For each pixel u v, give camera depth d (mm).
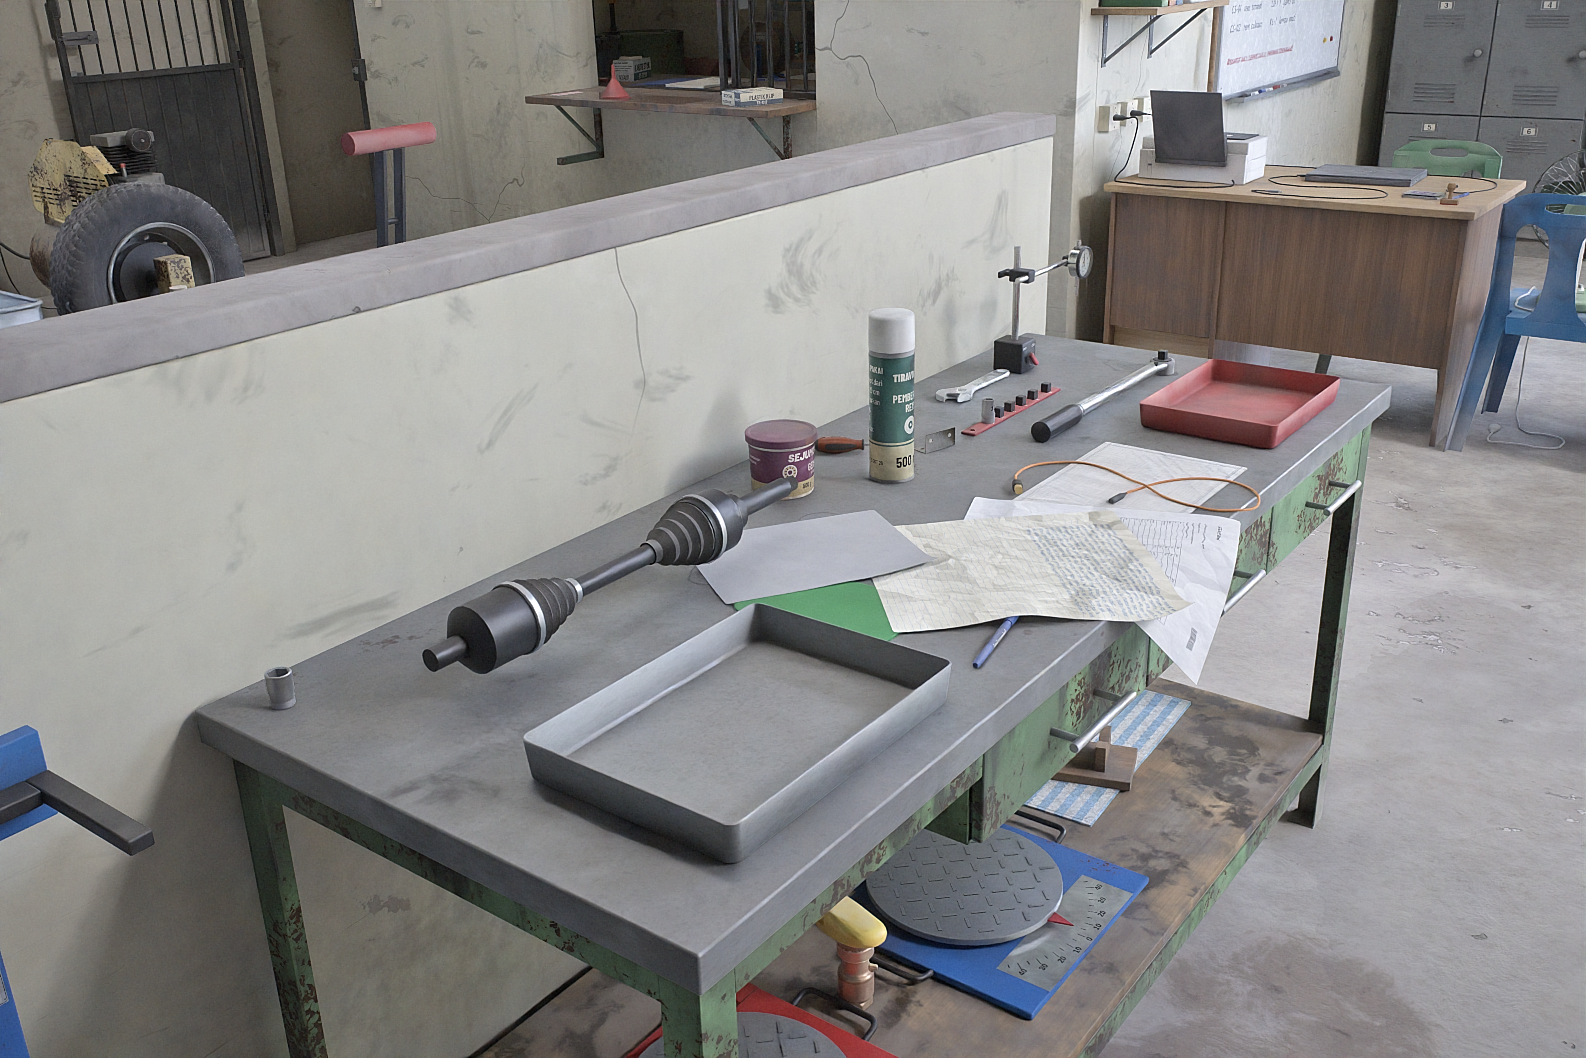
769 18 5690
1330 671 2654
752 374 2180
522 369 1803
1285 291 4800
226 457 1499
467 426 1751
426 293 1661
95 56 7247
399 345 1645
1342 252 4650
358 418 1621
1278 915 2495
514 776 1378
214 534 1506
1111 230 5093
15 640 1362
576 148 6444
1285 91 6534
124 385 1396
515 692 1532
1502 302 4451
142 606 1458
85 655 1421
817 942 2149
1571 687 3200
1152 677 1870
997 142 2619
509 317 1769
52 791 1168
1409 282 4557
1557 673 3260
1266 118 6417
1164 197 4948
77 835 1454
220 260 4739
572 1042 1970
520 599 1521
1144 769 2564
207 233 4681
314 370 1562
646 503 2045
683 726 1448
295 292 1526
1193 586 1775
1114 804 2465
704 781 1353
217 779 1571
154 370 1417
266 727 1479
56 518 1369
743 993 2033
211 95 7595
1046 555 1820
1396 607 3591
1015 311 2559
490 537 1818
